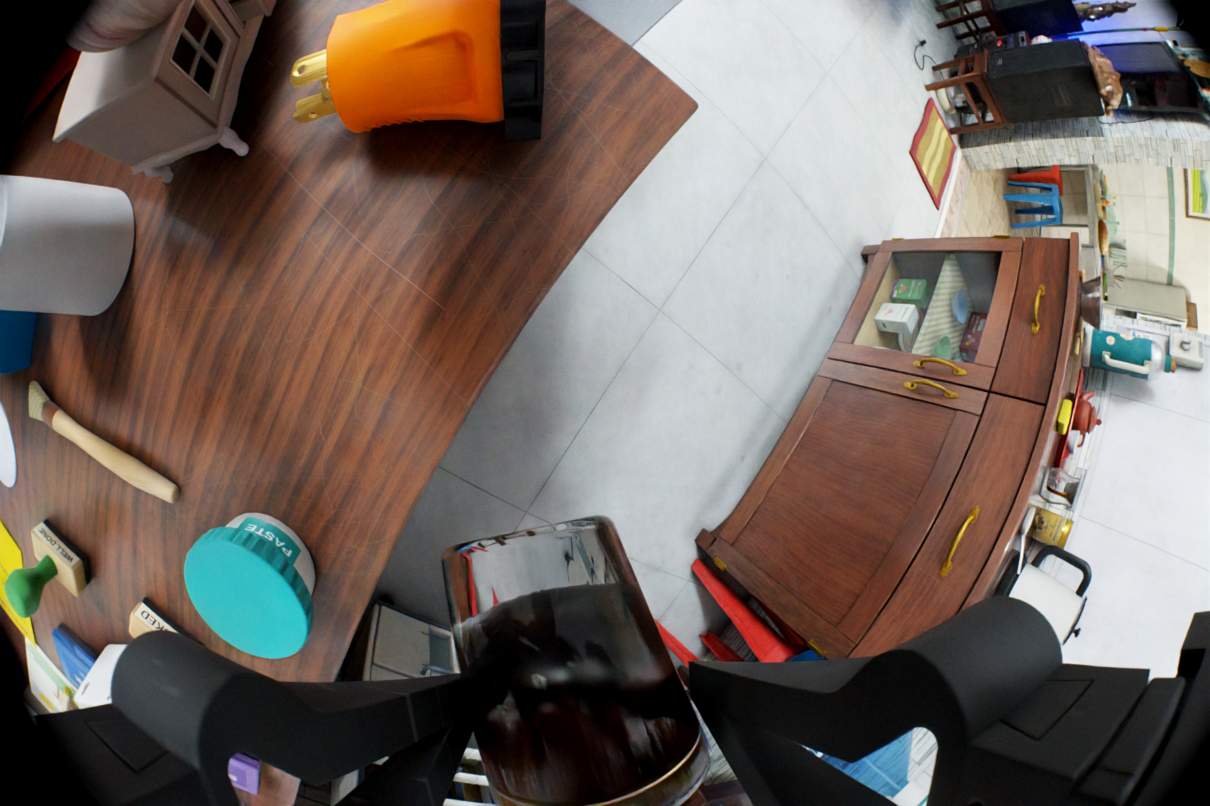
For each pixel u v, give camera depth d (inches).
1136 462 18.90
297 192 4.35
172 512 4.11
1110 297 72.12
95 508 2.98
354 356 5.37
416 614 35.75
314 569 5.59
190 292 3.81
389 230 5.17
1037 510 23.64
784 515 38.70
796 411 45.76
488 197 5.66
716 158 38.04
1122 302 67.01
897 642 22.66
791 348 47.07
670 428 42.65
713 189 38.71
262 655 4.04
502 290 6.10
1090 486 23.45
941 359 31.71
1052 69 24.33
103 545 3.08
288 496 5.23
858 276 49.83
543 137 5.72
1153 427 17.74
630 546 43.99
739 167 39.30
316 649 5.76
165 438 3.94
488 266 5.93
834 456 37.56
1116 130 22.96
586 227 6.38
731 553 40.94
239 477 4.77
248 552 3.86
